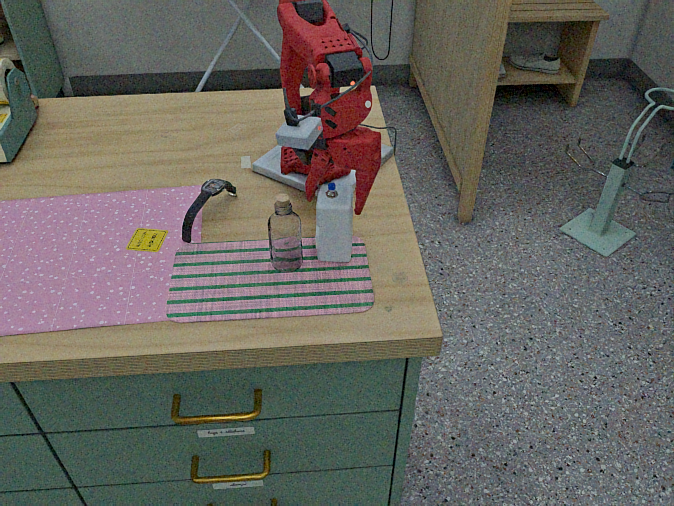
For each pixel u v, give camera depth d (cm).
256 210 83.5
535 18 261.9
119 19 279.5
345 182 85.8
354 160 65.0
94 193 86.3
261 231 80.1
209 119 101.9
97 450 81.9
